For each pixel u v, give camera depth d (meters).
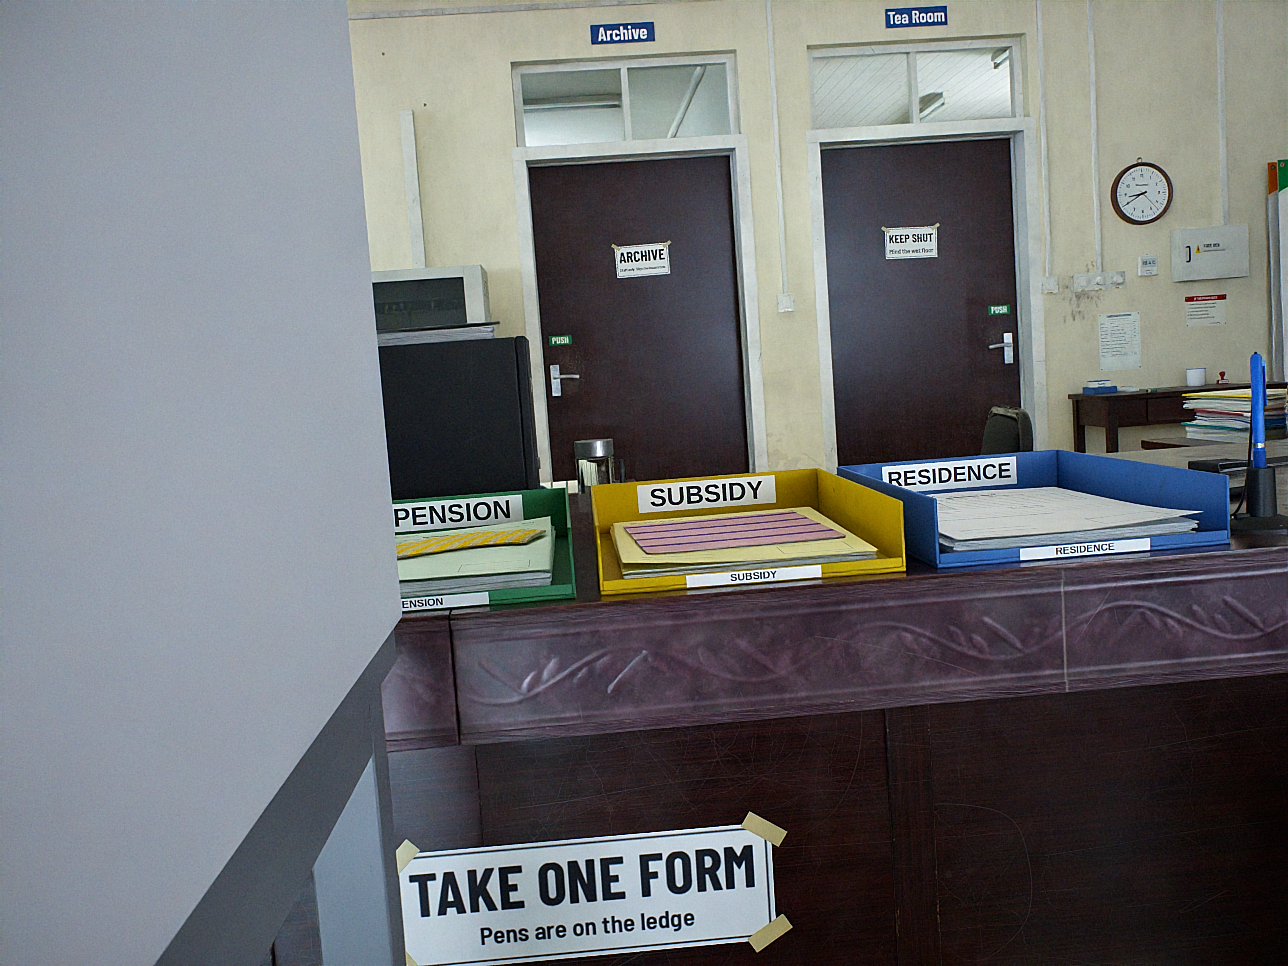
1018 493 1.243
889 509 0.996
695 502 1.289
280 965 1.057
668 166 5.786
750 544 1.035
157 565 0.342
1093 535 0.993
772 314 5.722
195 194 0.403
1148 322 5.844
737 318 5.871
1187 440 3.098
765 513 1.226
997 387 5.984
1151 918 1.106
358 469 0.658
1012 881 1.094
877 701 0.947
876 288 5.902
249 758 0.416
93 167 0.317
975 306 5.942
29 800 0.256
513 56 5.541
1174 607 0.958
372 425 0.713
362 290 0.713
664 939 1.077
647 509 1.286
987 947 1.098
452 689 0.926
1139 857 1.100
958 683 0.952
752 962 1.085
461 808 1.055
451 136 5.554
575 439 5.871
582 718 0.935
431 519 1.272
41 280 0.281
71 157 0.303
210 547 0.391
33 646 0.263
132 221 0.342
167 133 0.379
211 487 0.396
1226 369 5.890
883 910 1.088
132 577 0.322
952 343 5.950
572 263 5.796
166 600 0.347
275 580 0.468
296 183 0.558
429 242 5.589
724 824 1.072
